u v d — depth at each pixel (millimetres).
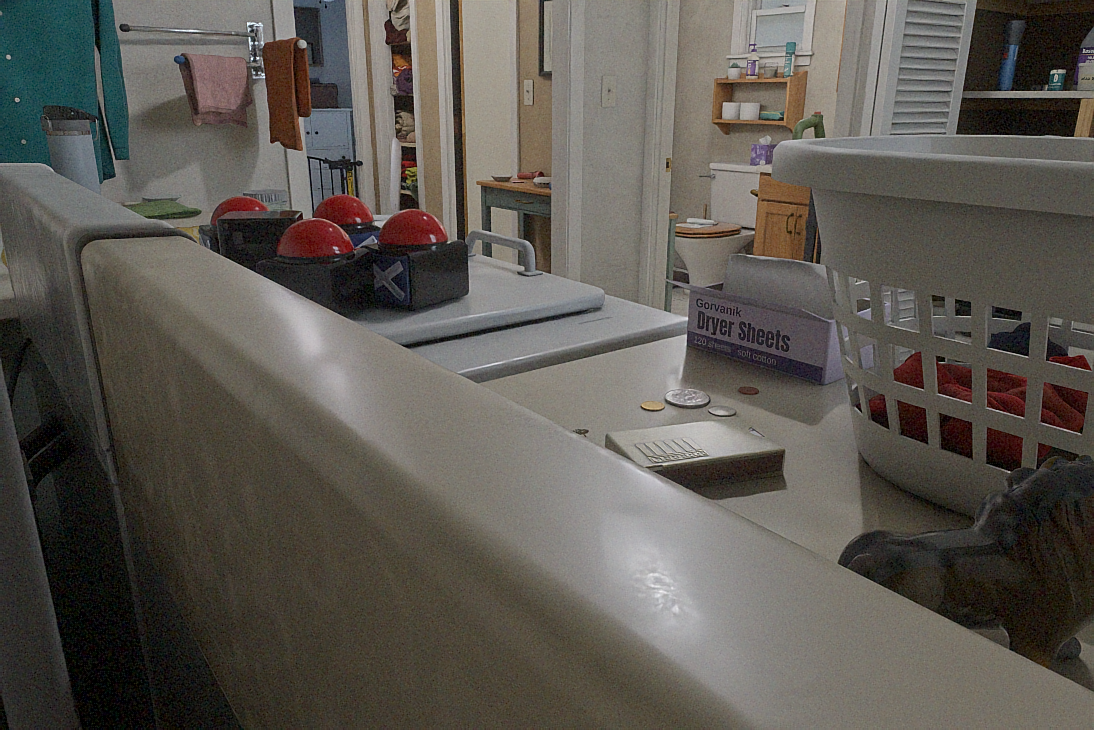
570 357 886
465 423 238
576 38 2942
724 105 5117
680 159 5688
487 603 163
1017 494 354
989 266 449
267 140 2387
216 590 377
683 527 182
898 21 2113
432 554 180
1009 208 429
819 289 808
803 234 4360
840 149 483
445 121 4480
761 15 5017
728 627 146
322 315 358
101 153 2061
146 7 2116
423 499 193
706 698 128
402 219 938
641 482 204
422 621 188
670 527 181
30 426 1243
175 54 2184
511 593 160
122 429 525
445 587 175
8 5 1850
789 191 4377
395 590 198
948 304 686
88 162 1641
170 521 444
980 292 458
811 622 148
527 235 4042
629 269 3419
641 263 3438
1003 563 345
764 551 173
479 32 4413
